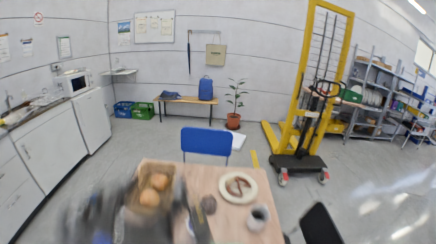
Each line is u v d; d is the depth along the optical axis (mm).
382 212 1192
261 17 2301
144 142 2211
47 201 970
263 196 706
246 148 2331
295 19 2277
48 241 663
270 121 3194
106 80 2605
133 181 161
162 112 3128
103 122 1966
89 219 100
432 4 1427
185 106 3066
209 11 2272
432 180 1462
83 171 1478
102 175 1504
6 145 572
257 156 2173
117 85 2849
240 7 2235
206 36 2470
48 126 1034
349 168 1971
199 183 754
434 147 2700
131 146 2081
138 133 2410
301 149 1818
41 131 948
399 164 2007
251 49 2562
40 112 917
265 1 2168
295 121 3029
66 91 1340
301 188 1650
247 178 790
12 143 632
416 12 1706
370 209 1268
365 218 1177
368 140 2850
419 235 760
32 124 842
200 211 120
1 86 671
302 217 693
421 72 2381
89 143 1677
